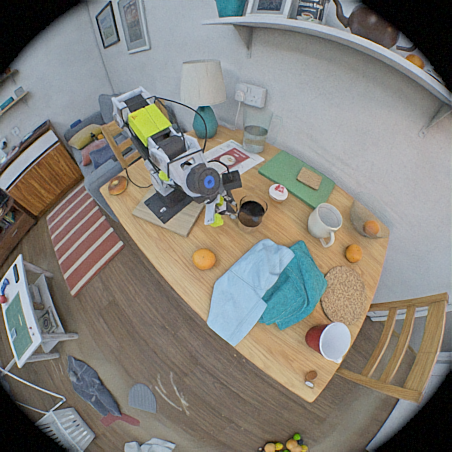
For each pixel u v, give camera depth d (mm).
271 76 488
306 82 421
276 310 379
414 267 486
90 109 1421
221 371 863
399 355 290
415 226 413
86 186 844
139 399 719
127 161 884
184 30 477
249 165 655
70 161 1399
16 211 1197
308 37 278
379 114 317
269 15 223
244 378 836
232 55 499
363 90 303
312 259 448
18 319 544
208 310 406
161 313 1044
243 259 453
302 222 529
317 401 696
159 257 474
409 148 299
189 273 453
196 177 287
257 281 401
